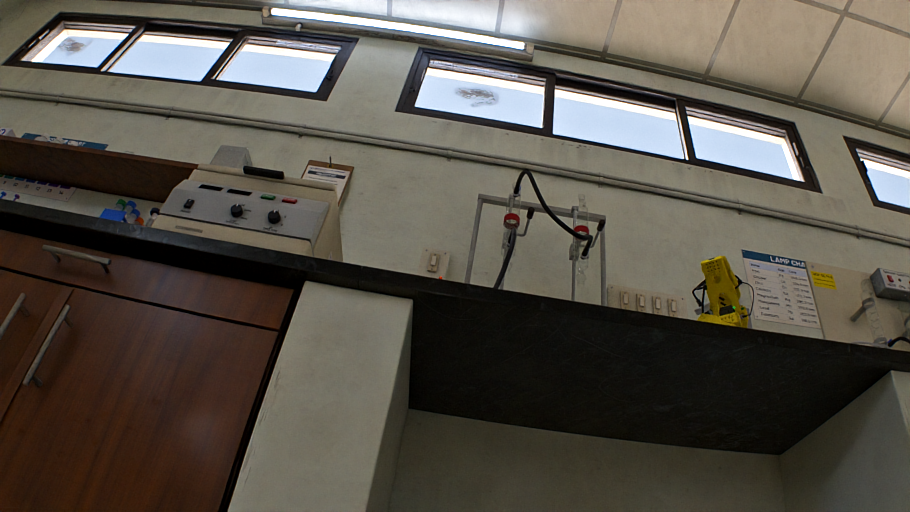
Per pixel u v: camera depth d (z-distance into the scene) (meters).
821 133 2.565
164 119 2.082
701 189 2.175
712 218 2.081
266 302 1.071
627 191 2.112
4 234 1.080
